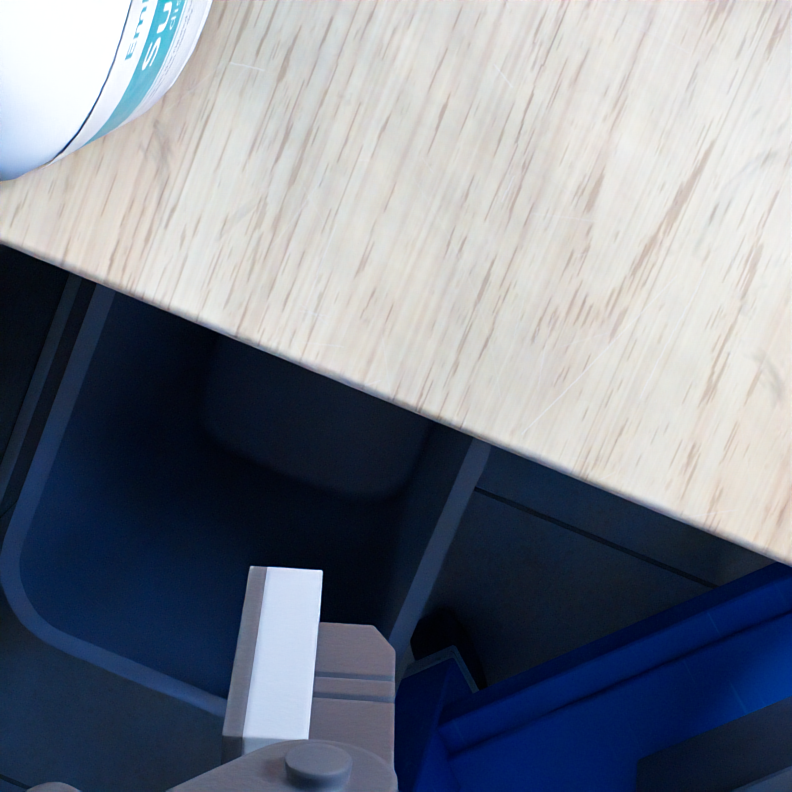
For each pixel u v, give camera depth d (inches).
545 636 61.55
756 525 23.54
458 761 53.40
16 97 17.68
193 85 23.19
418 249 23.30
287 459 61.15
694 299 23.07
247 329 23.72
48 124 18.42
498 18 22.66
